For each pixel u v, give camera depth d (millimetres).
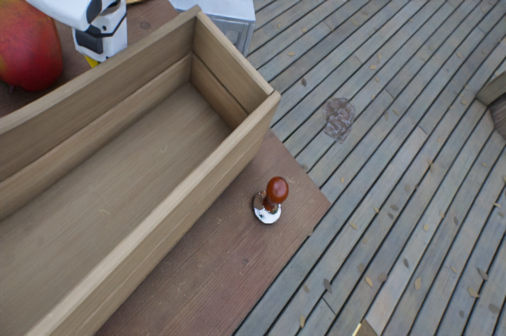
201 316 540
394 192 1780
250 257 602
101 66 464
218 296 560
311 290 1431
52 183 521
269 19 2064
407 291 1560
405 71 2227
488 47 2583
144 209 552
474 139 2130
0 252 477
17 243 485
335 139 1815
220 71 590
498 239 1840
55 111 435
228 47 547
